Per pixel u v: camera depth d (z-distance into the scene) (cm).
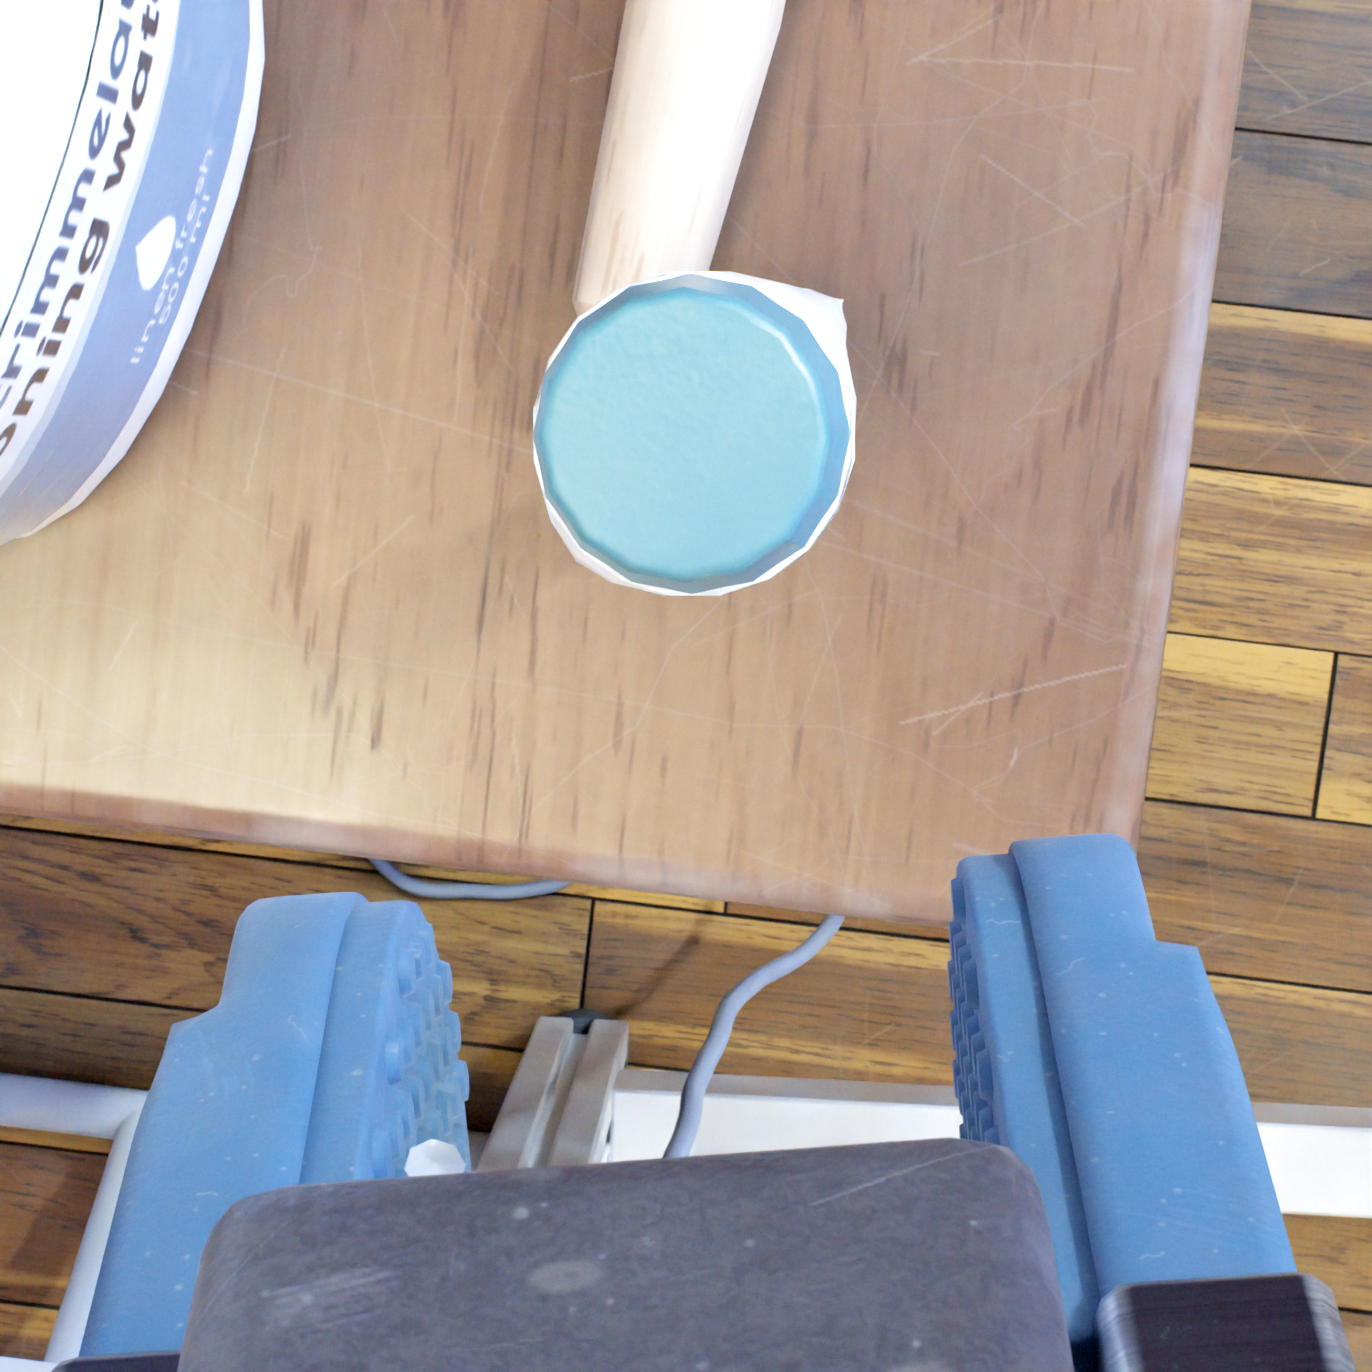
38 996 125.0
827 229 34.5
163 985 124.7
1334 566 121.0
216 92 31.4
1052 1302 9.7
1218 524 121.0
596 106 34.4
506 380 34.8
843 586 34.9
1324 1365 12.8
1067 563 34.8
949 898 35.3
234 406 35.0
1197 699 121.8
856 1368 9.4
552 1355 9.5
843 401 25.1
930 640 34.9
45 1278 126.2
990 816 35.1
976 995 16.2
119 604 35.3
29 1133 125.6
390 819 35.4
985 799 35.1
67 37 25.4
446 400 34.9
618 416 23.3
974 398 34.6
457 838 35.4
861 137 34.4
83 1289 115.5
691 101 32.6
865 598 34.9
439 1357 9.6
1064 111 34.2
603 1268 9.9
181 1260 14.3
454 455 34.9
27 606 35.3
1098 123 34.2
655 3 32.7
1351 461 120.6
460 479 34.9
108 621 35.3
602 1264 9.9
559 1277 9.9
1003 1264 9.8
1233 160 119.5
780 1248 9.9
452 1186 10.4
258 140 34.6
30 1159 125.7
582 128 34.5
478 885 123.2
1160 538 34.8
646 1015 124.0
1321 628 121.3
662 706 35.1
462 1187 10.3
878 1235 9.9
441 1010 17.9
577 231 34.6
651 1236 10.0
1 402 27.5
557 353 25.9
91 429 31.8
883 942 123.3
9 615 35.3
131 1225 14.6
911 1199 10.0
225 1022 16.0
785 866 35.3
